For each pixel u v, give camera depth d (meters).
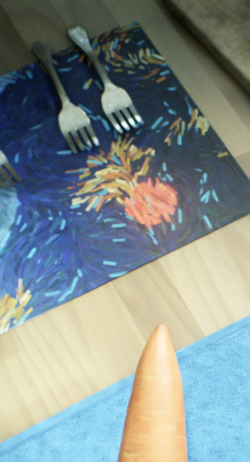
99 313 0.703
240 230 0.737
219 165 0.767
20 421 0.662
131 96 0.807
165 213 0.745
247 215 0.743
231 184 0.757
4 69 0.829
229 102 0.802
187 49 0.834
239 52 0.806
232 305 0.703
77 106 0.803
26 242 0.735
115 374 0.678
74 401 0.669
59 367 0.682
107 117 0.796
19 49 0.840
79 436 0.651
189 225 0.738
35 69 0.826
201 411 0.657
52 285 0.715
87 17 0.857
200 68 0.822
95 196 0.755
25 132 0.790
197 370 0.673
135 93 0.808
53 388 0.674
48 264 0.725
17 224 0.744
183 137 0.783
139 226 0.739
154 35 0.844
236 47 0.809
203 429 0.650
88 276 0.718
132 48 0.834
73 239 0.735
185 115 0.794
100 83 0.815
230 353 0.679
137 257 0.725
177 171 0.765
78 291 0.712
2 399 0.671
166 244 0.730
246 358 0.677
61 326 0.699
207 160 0.770
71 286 0.714
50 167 0.771
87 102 0.805
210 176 0.762
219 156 0.771
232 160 0.769
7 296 0.711
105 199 0.753
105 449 0.645
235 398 0.661
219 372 0.672
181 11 0.835
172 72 0.819
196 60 0.827
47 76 0.821
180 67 0.824
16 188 0.762
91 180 0.763
